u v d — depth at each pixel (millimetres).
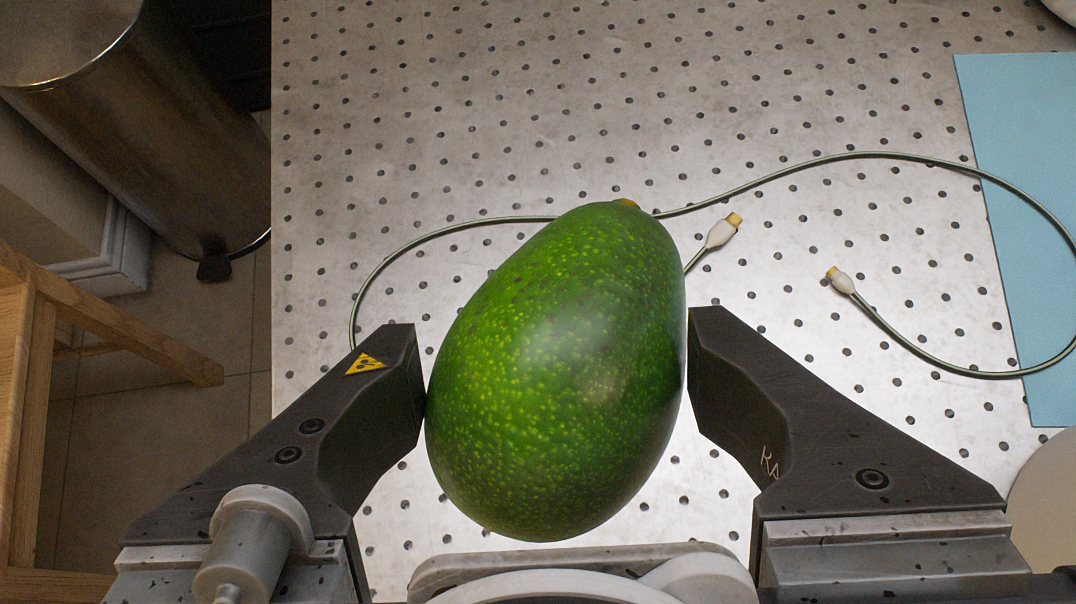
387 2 684
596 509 196
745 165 584
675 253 220
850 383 506
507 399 186
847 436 149
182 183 1239
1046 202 540
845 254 543
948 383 499
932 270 531
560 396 185
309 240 594
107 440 1344
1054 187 544
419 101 636
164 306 1440
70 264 1357
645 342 195
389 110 635
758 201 567
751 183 568
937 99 586
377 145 625
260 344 1388
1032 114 569
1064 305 509
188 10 1378
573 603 100
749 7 639
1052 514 404
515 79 635
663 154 591
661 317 202
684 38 633
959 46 603
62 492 1315
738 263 557
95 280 1395
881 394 501
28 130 1211
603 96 619
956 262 532
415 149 617
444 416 196
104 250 1361
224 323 1412
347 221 597
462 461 193
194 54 1157
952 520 129
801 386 166
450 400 194
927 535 128
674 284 212
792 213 560
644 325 197
